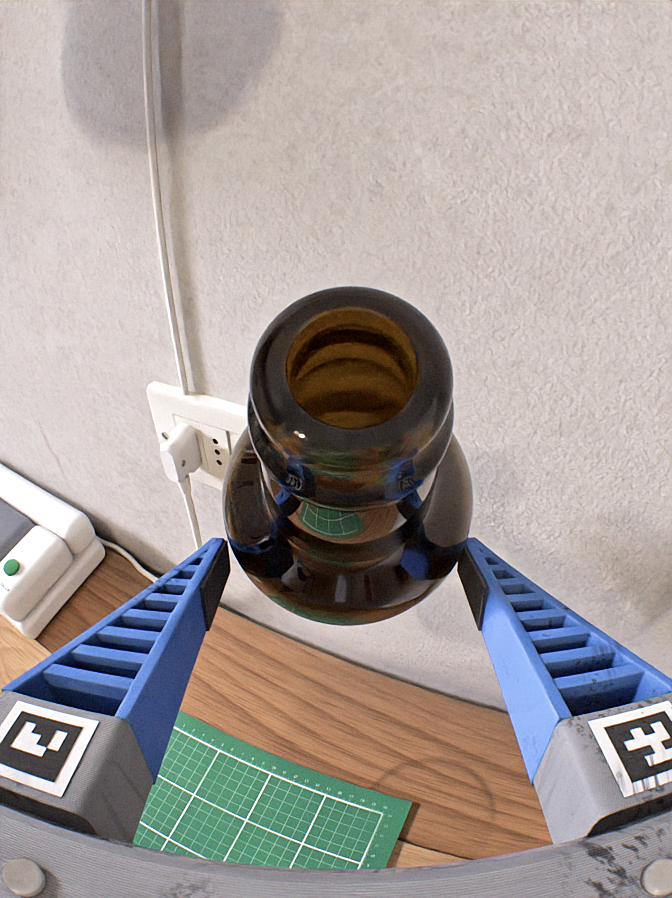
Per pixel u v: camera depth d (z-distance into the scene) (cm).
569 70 13.3
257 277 25.3
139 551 53.1
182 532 45.3
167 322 30.0
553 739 6.8
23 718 6.3
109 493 47.9
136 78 20.1
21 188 28.1
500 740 37.7
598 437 22.3
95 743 6.2
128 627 10.3
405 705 41.1
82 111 22.4
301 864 29.0
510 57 14.0
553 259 18.5
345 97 17.7
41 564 43.1
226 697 41.4
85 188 26.0
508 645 9.9
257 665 44.2
